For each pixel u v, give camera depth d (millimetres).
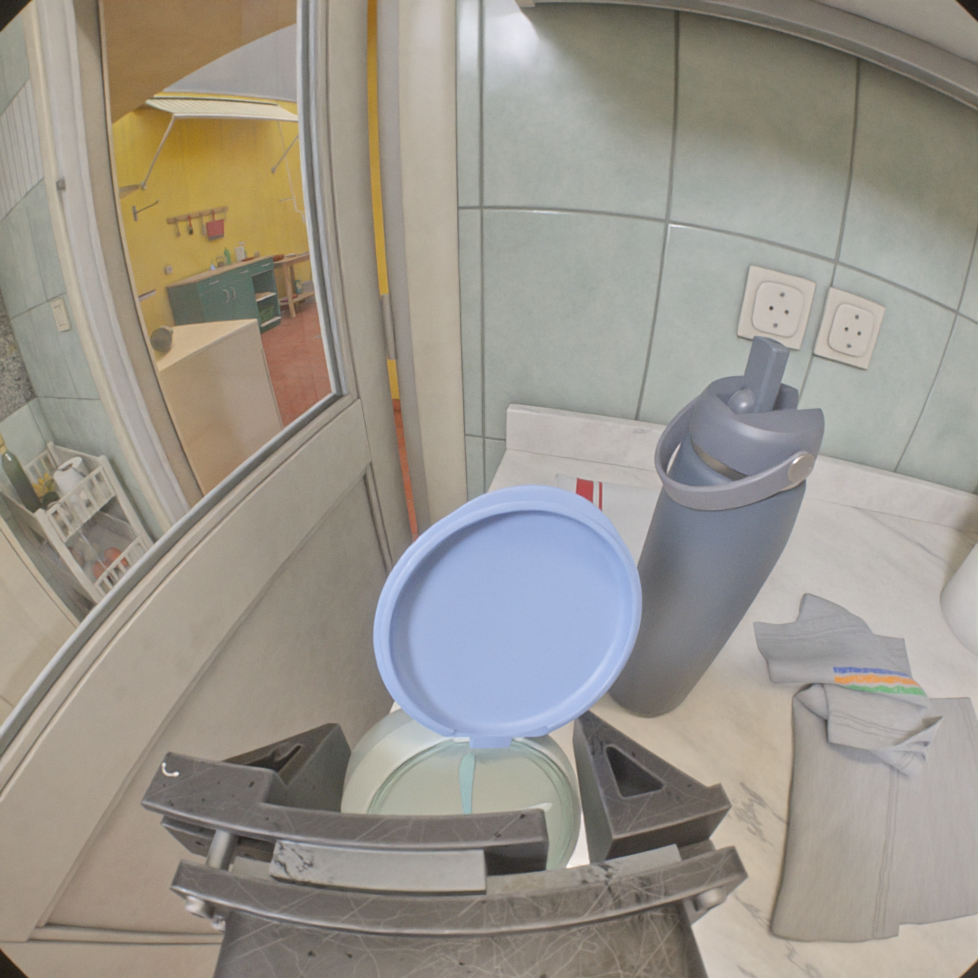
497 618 105
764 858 180
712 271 387
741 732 261
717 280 390
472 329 502
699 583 190
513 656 108
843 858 157
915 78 157
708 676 303
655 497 472
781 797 213
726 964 127
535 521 102
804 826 180
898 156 227
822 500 479
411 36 288
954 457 387
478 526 99
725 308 406
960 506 399
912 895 116
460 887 53
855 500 462
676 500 183
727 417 157
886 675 230
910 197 247
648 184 351
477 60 303
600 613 111
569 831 111
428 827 63
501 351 510
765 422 150
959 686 237
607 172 355
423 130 362
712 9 194
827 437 449
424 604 99
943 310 298
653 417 509
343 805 101
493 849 60
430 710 101
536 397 536
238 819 59
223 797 63
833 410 427
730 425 155
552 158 359
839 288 345
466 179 393
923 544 402
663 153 327
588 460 546
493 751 115
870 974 88
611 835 78
